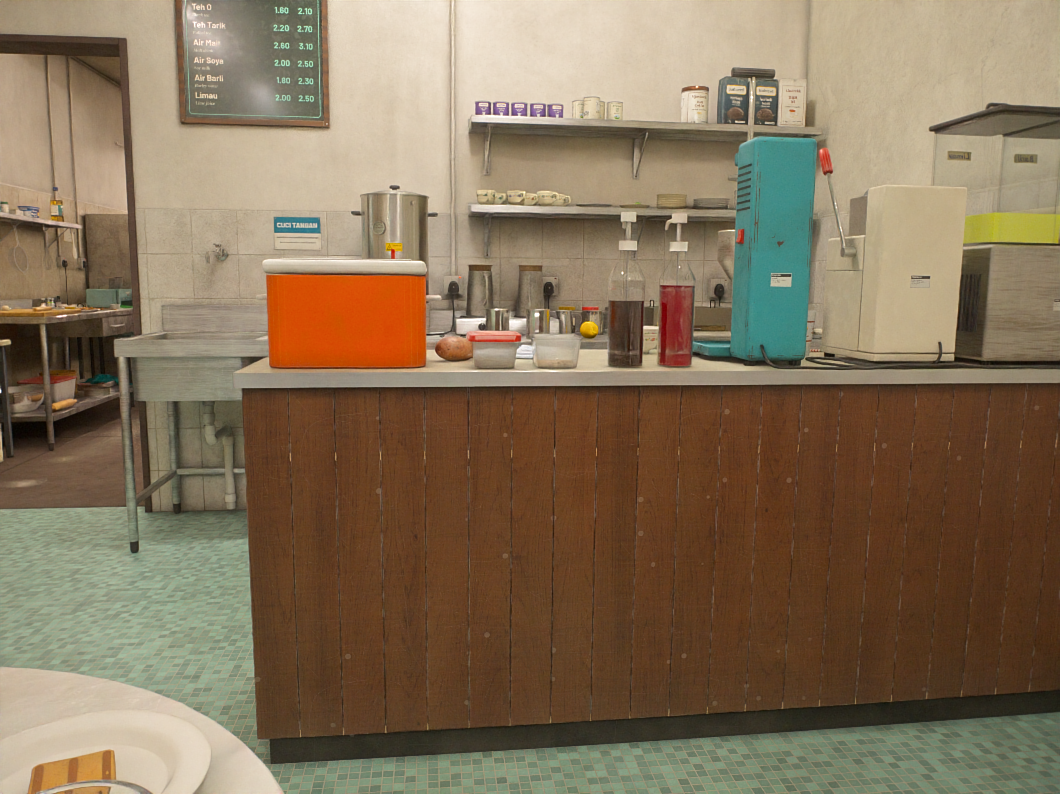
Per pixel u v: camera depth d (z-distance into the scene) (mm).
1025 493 1913
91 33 3440
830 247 2077
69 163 6823
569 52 3699
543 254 3810
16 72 5928
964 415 1863
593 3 3682
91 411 6565
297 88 3569
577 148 3766
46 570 2984
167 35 3479
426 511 1737
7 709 628
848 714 1972
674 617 1844
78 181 7000
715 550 1834
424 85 3641
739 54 3797
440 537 1749
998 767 1812
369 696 1780
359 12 3563
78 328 5758
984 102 2611
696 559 1831
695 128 3559
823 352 2262
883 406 1835
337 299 1700
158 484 3451
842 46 3512
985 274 1904
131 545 3177
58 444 5250
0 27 3392
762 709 1906
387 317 1718
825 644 1903
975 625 1947
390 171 3676
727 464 1807
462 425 1720
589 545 1794
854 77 3416
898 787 1740
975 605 1939
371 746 1829
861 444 1841
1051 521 1932
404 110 3646
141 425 3684
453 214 3712
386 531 1732
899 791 1726
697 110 3624
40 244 6295
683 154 3831
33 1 3394
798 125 3714
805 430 1819
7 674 684
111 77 7597
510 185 3752
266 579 1715
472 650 1795
